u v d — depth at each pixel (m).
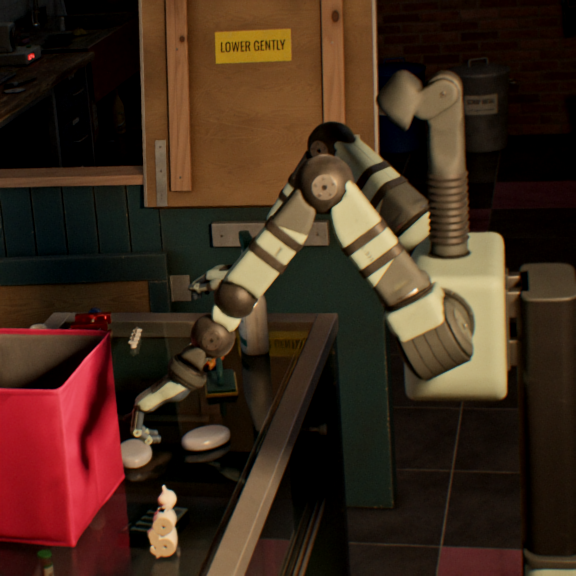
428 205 2.555
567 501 2.560
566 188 7.878
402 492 4.754
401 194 2.806
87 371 2.617
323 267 4.497
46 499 2.544
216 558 2.478
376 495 4.657
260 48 4.433
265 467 2.788
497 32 8.926
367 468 4.639
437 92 2.473
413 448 5.052
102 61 8.136
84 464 2.593
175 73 4.486
